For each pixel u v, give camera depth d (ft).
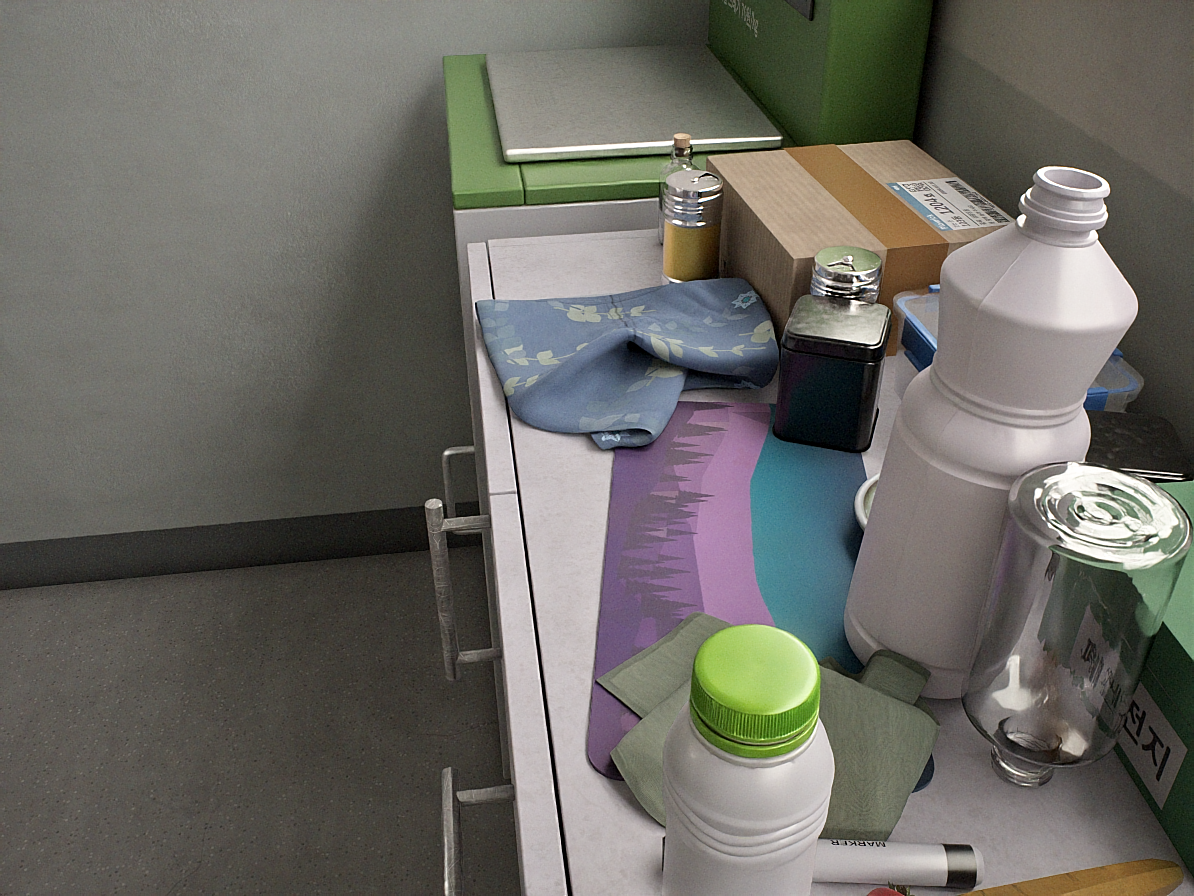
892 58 3.408
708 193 2.842
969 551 1.588
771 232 2.678
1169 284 2.401
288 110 4.999
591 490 2.298
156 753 5.263
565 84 4.227
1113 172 2.571
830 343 2.268
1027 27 2.896
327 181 5.205
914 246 2.594
